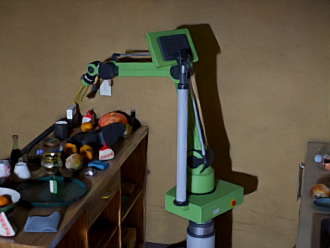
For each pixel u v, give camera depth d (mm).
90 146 3892
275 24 4087
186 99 3548
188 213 3749
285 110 4225
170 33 3577
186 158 3652
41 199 3332
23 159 3858
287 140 4278
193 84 4308
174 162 4490
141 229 4661
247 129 4315
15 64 4541
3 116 4673
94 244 3788
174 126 4418
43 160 3651
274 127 4272
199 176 3810
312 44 4073
